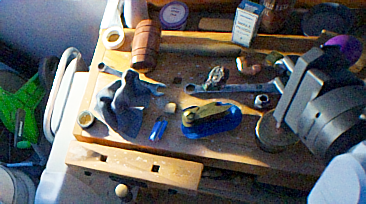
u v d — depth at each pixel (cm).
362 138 38.8
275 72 88.9
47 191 116.5
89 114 103.8
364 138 38.6
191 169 90.9
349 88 42.5
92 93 105.6
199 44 94.0
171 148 93.9
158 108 97.5
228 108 84.6
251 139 87.5
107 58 106.3
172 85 97.5
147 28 96.1
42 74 148.8
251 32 86.5
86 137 104.4
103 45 107.8
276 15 87.3
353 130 39.1
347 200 36.8
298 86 49.1
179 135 93.9
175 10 100.5
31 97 149.7
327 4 90.4
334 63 46.8
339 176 37.6
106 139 100.9
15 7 140.4
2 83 144.5
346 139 39.6
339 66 46.9
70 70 127.1
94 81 106.2
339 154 40.8
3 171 135.3
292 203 120.8
